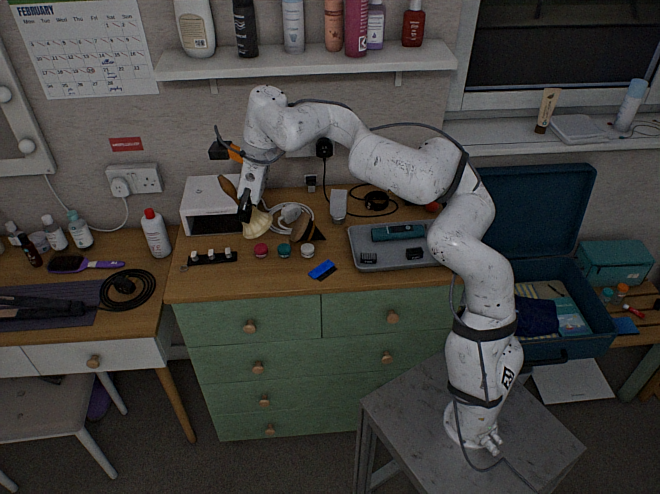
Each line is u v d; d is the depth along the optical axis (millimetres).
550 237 1703
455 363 844
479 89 1531
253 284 1207
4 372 1325
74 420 1386
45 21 1134
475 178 847
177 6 1083
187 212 1286
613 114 1632
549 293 1726
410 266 1232
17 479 1678
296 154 1410
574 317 1617
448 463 1055
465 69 1465
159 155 1409
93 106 1290
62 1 1109
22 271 1421
